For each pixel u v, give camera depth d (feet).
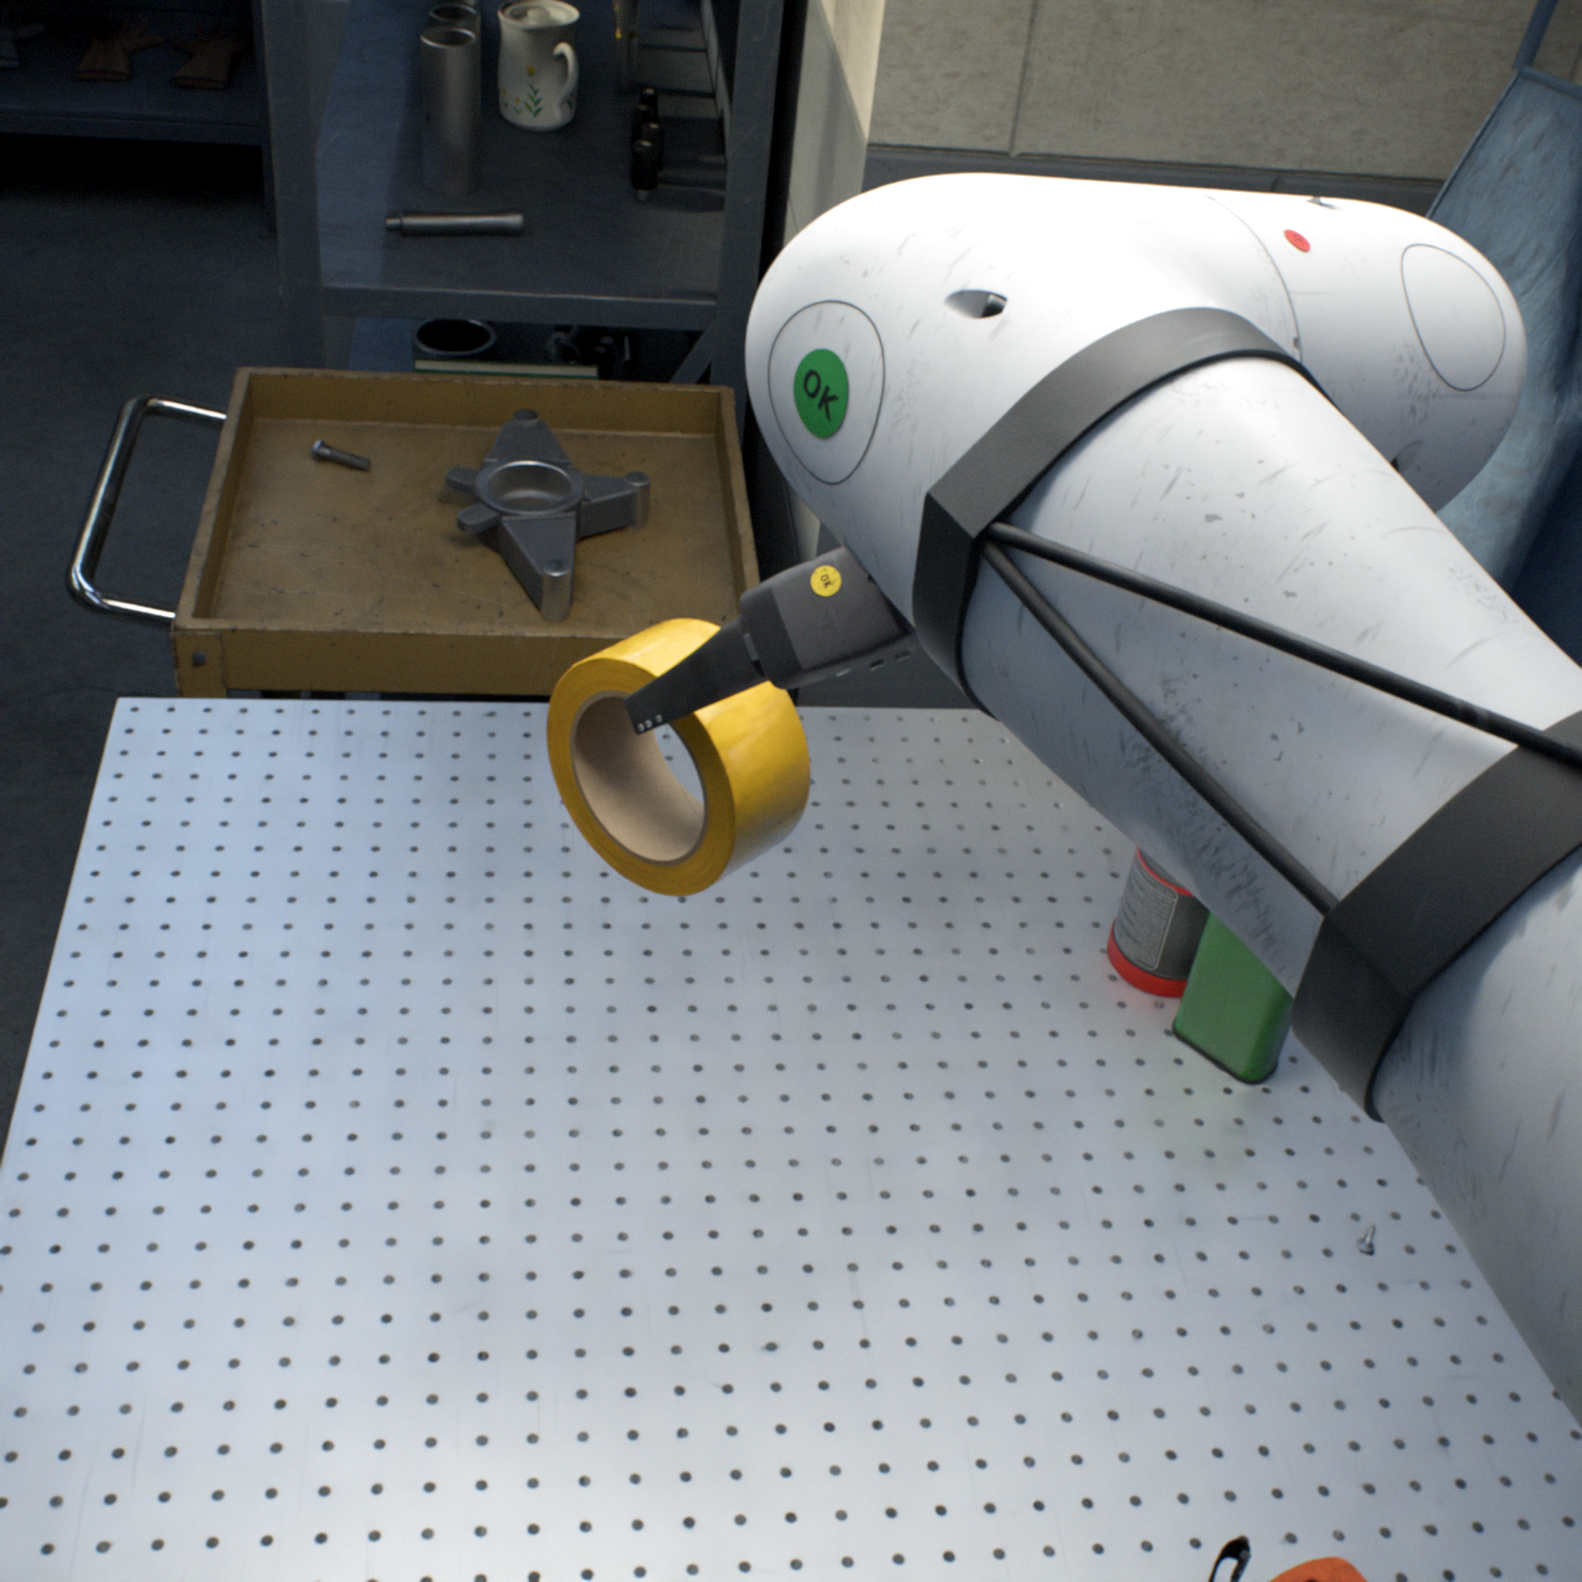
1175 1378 3.495
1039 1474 3.321
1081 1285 3.631
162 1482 3.149
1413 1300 3.679
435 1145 3.732
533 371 6.729
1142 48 4.564
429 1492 3.219
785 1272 3.588
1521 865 1.152
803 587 2.297
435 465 5.999
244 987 3.992
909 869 4.474
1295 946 1.280
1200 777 1.259
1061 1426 3.397
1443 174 4.838
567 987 4.084
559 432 6.220
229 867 4.257
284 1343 3.369
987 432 1.400
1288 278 1.623
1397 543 1.307
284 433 6.055
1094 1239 3.716
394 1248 3.542
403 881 4.278
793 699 5.781
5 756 8.760
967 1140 3.873
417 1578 3.070
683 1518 3.194
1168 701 1.314
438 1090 3.836
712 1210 3.680
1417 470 1.760
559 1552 3.127
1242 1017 3.990
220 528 5.463
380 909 4.204
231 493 5.658
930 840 4.559
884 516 1.495
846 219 1.541
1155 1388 3.475
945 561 1.423
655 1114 3.845
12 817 8.461
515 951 4.149
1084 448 1.367
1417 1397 3.513
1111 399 1.368
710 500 6.000
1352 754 1.238
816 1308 3.552
